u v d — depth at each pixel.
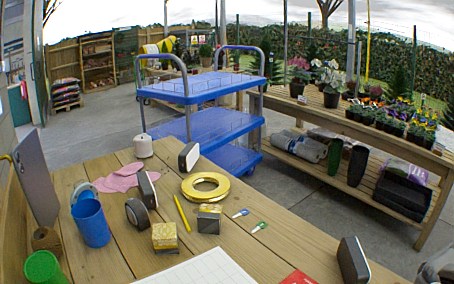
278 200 2.026
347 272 0.411
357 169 1.720
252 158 2.278
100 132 3.448
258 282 0.441
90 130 3.538
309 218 1.800
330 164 1.934
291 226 0.594
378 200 1.590
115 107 4.653
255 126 2.093
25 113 4.008
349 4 2.904
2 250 0.287
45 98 4.809
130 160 0.912
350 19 2.994
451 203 1.672
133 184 0.761
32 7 2.765
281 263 0.487
